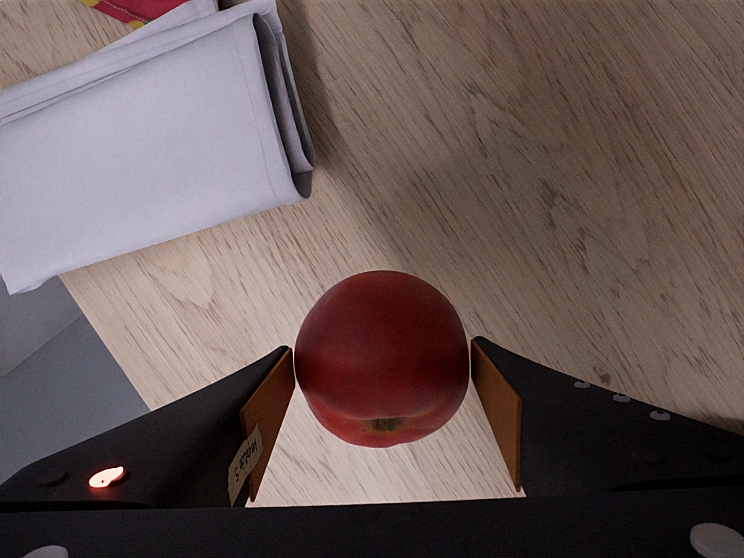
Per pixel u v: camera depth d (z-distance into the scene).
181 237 0.323
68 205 0.288
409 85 0.309
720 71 0.293
